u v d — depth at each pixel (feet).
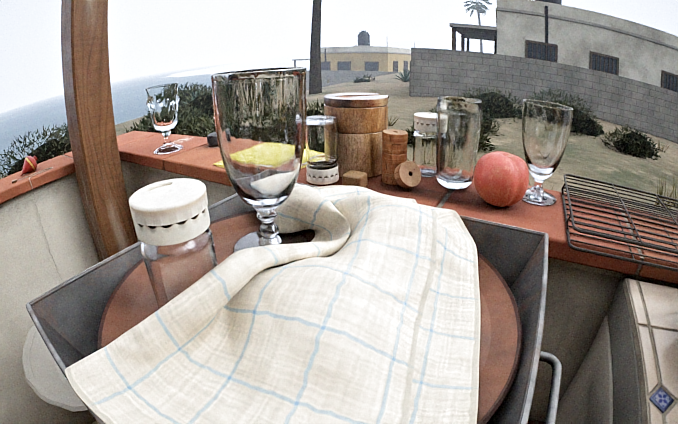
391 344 0.691
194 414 0.558
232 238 1.238
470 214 1.563
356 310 0.701
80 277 0.876
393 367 0.659
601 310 1.335
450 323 0.818
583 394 1.209
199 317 0.675
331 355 0.632
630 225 1.401
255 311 0.724
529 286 0.943
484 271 1.000
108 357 0.576
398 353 0.685
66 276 2.752
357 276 0.789
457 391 0.623
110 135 2.553
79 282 0.870
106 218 2.652
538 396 1.653
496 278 0.953
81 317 0.846
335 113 1.905
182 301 0.665
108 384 0.543
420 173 1.835
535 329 0.703
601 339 1.254
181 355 0.670
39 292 2.463
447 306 0.880
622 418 0.712
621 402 0.777
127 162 3.000
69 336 0.794
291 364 0.636
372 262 0.847
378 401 0.597
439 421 0.552
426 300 0.885
